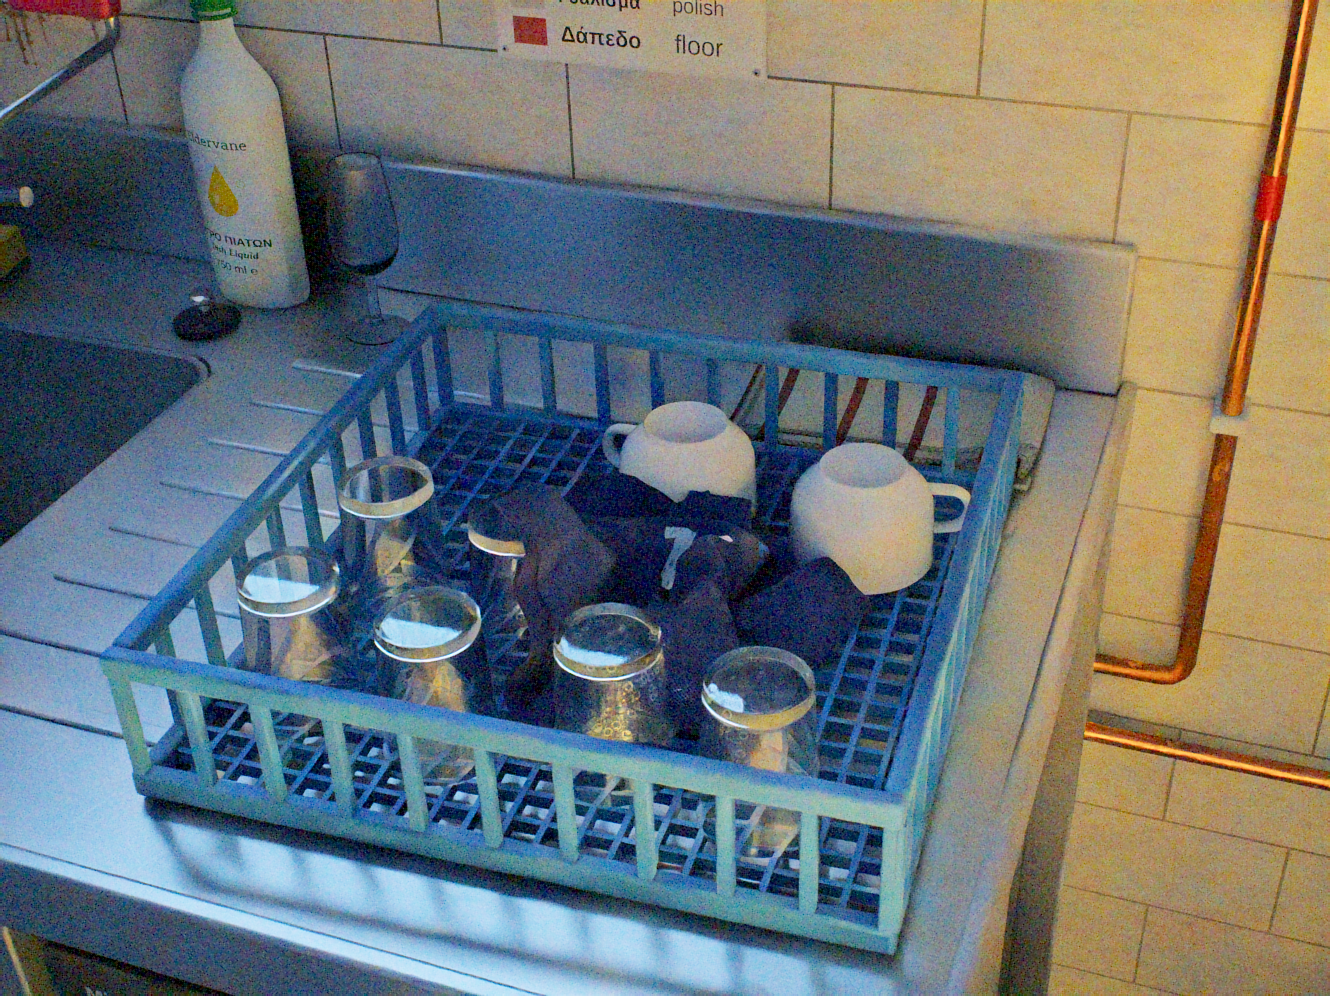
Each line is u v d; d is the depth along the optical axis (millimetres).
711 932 779
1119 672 1286
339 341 1281
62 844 838
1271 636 1261
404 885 809
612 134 1229
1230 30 1040
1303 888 1378
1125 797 1392
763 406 1159
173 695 870
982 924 770
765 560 969
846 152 1172
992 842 814
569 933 781
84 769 884
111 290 1366
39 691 939
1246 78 1052
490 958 770
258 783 849
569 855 789
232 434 1162
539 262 1288
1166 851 1408
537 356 1253
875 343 1223
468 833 810
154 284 1373
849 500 950
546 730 756
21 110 1183
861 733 878
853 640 934
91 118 1389
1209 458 1201
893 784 721
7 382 1347
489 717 765
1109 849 1428
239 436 1160
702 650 868
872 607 978
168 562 1041
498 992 744
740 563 942
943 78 1120
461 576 1005
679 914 789
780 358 1055
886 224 1172
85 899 810
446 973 754
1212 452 1197
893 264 1185
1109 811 1406
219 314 1303
